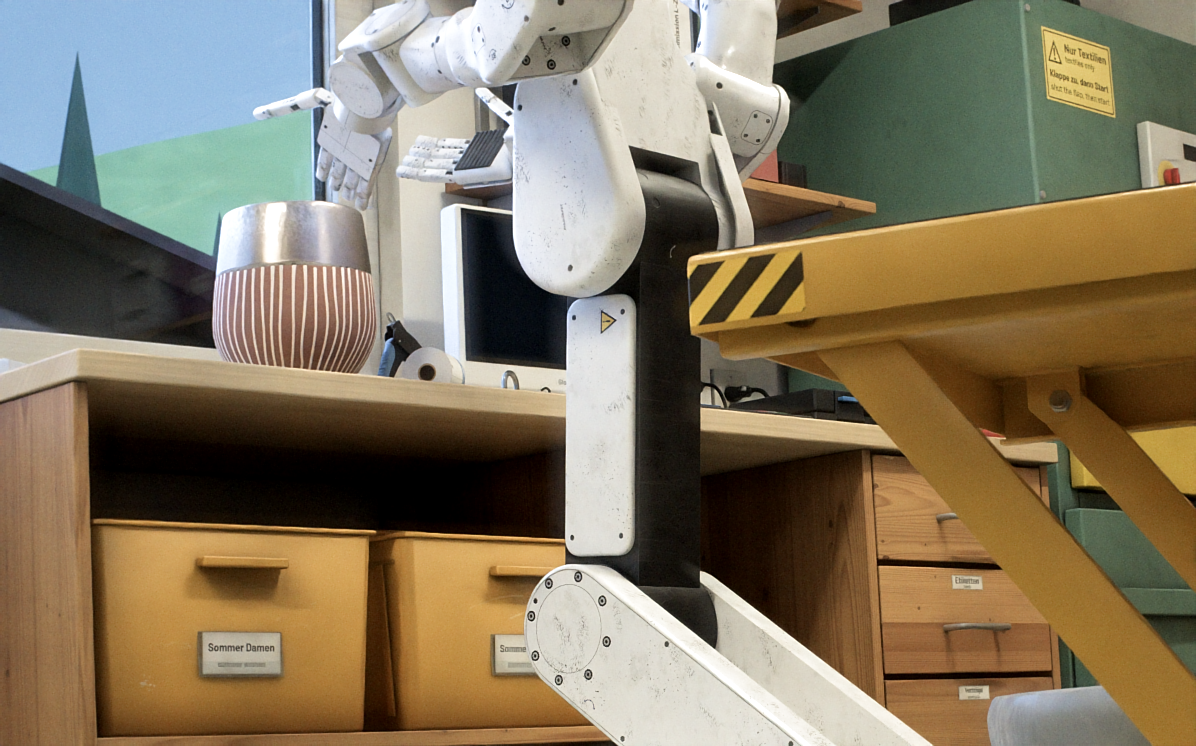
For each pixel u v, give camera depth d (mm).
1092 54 4142
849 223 4260
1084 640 1022
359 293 2916
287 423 2995
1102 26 4177
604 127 2417
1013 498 1040
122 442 3072
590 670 2397
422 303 3796
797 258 1047
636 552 2432
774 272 1051
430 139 3080
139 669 2654
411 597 2939
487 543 3033
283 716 2789
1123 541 3961
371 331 2940
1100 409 1410
